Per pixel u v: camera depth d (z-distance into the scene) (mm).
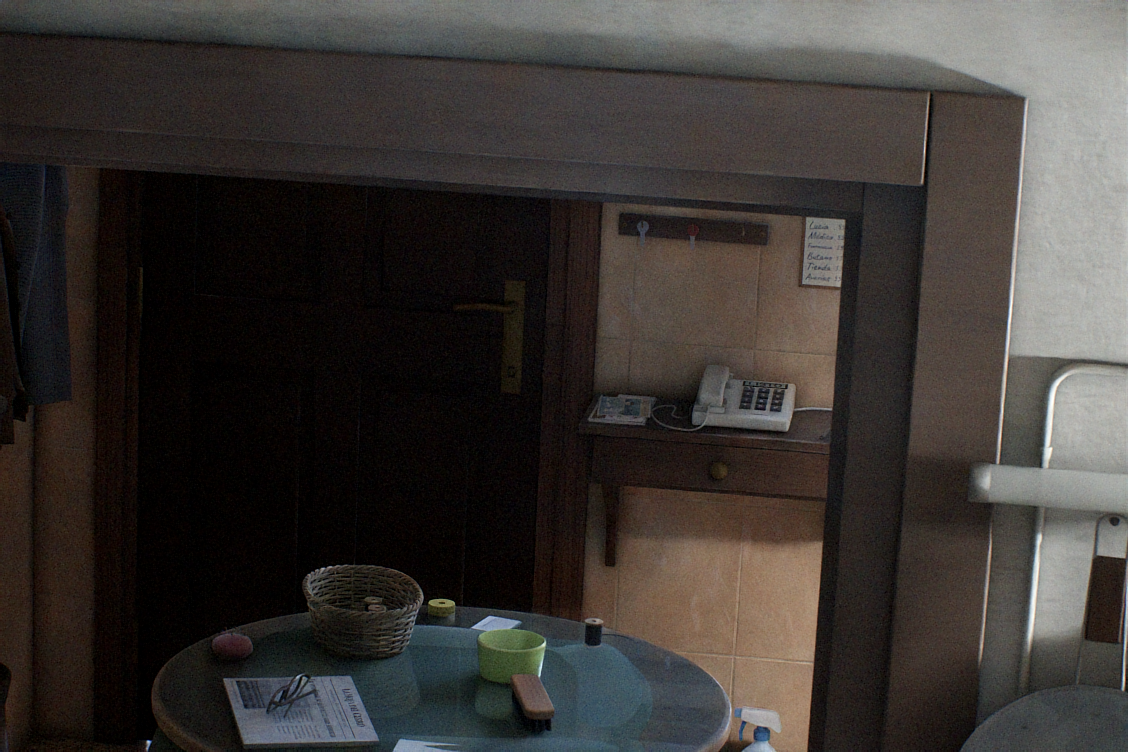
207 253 6229
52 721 6503
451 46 2038
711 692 4774
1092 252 2011
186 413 6300
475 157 2053
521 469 6230
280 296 6228
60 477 6371
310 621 5023
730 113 2011
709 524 6202
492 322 6167
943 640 2074
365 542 6325
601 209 6071
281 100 2050
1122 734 2041
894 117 1996
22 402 5678
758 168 2016
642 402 6075
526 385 6187
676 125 2017
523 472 6230
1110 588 2026
